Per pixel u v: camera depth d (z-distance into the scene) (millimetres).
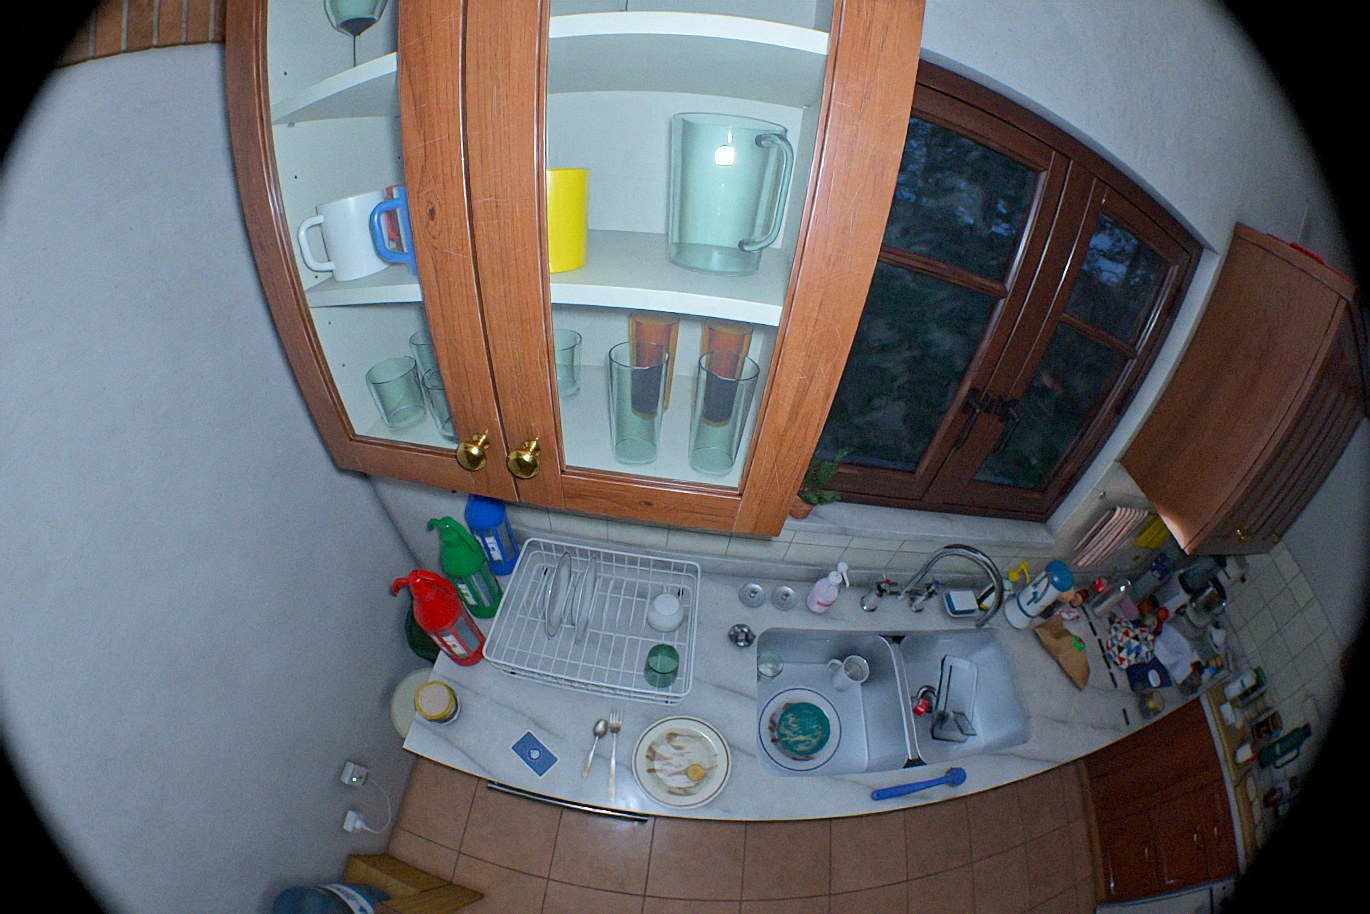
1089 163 341
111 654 213
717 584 1013
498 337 321
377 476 997
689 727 716
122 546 278
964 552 738
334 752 762
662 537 980
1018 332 580
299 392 715
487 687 751
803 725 892
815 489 842
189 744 322
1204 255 308
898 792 580
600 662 831
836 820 1126
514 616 895
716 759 666
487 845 989
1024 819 932
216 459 499
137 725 219
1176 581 772
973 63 292
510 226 259
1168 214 314
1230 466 307
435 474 447
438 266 281
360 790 829
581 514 960
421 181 235
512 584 962
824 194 223
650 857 1035
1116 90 211
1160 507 500
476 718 694
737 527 440
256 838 382
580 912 840
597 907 863
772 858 1027
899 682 825
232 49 116
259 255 268
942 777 576
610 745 690
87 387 204
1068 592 834
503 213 252
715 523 440
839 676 953
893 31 140
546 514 978
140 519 321
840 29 148
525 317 307
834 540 923
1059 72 244
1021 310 555
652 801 606
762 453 370
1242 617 530
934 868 883
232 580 533
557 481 426
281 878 386
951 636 933
